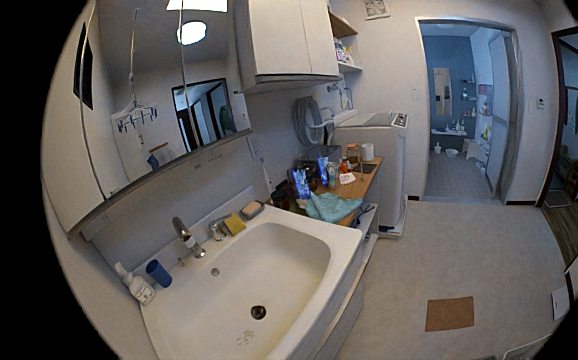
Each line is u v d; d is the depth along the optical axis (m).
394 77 1.371
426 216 1.470
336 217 0.608
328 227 0.532
